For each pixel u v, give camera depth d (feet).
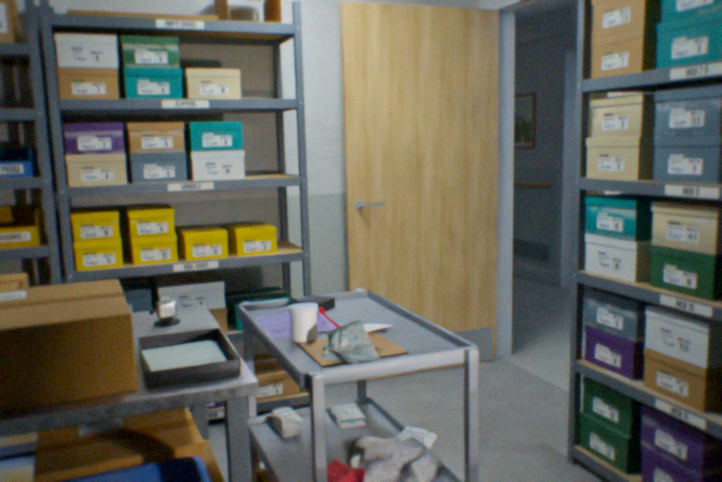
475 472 4.898
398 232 11.979
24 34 9.986
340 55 11.847
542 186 19.437
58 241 9.604
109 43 9.212
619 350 8.065
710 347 6.830
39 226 9.411
